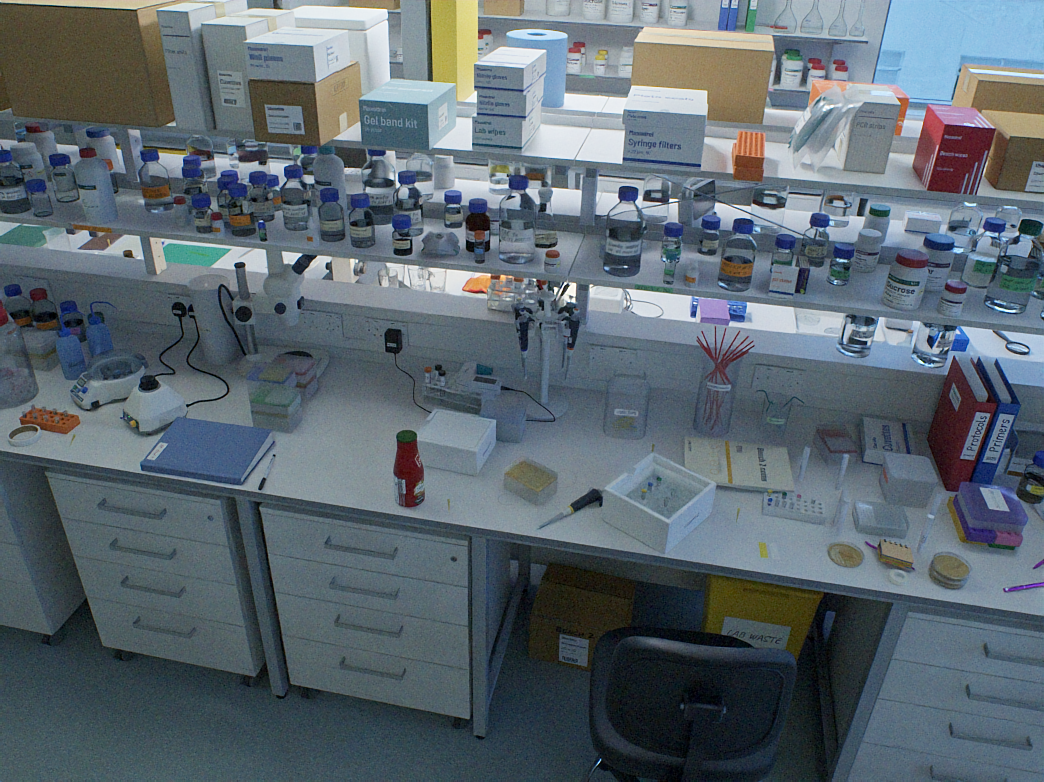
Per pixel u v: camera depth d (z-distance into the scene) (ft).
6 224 12.914
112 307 9.982
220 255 12.061
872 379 8.488
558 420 8.677
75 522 8.430
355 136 7.379
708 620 8.898
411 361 9.500
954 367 8.001
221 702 9.137
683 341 8.641
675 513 6.927
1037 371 8.308
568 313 8.482
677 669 5.604
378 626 8.275
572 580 9.765
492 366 9.327
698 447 8.168
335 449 8.141
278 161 17.453
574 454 8.178
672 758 6.279
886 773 7.873
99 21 7.084
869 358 8.441
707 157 7.116
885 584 6.768
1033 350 10.275
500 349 9.192
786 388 8.694
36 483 8.936
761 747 6.073
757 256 8.003
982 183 6.728
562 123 7.889
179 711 9.022
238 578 8.424
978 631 6.844
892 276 7.022
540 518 7.355
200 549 8.247
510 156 7.055
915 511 7.568
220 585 8.452
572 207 9.031
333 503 7.451
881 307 7.118
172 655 9.197
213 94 7.276
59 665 9.486
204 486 7.656
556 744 8.815
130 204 8.769
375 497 7.538
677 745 6.048
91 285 9.884
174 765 8.475
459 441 7.815
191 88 7.204
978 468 7.631
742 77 7.678
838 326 10.653
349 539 7.763
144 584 8.690
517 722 9.032
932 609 6.905
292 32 7.209
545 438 8.395
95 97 7.440
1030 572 6.925
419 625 8.148
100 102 7.454
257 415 8.322
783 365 8.606
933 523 7.431
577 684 9.479
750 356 8.630
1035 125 6.674
